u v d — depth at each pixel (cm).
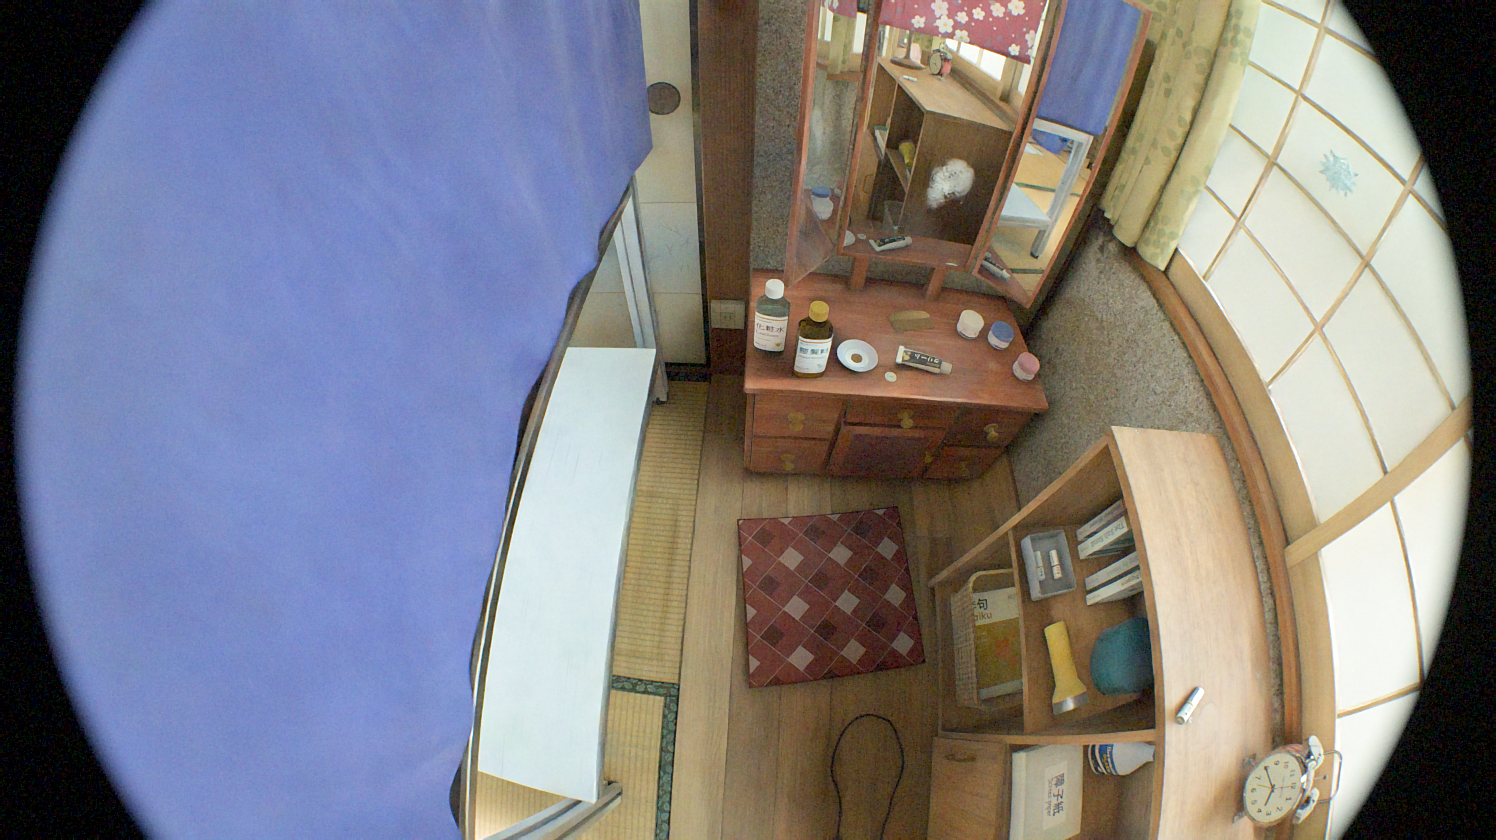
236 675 7.6
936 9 44.0
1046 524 68.0
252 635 9.5
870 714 85.6
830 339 77.3
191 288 6.9
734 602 101.1
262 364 11.5
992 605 91.5
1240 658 25.9
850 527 108.1
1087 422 86.2
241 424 10.6
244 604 9.6
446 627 26.2
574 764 60.5
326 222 14.2
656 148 80.9
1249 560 32.8
